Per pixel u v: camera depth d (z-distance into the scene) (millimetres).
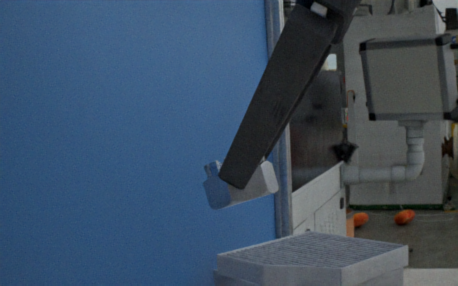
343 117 4703
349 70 6507
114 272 782
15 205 612
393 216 6136
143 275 851
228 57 1174
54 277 666
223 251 1127
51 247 664
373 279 937
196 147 1028
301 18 459
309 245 1044
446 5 13815
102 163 765
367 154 6513
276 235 1429
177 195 958
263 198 1348
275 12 1390
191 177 1007
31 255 632
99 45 764
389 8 8760
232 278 987
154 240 884
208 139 1075
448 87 3552
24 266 620
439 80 3568
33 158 641
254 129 472
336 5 450
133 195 833
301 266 912
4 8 601
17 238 612
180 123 974
